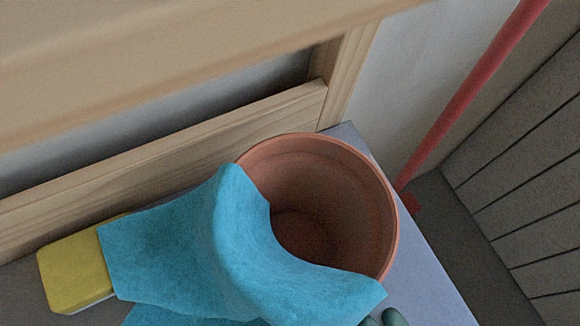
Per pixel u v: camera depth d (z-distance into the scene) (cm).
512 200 117.1
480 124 117.9
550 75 91.7
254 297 30.8
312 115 47.0
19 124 5.6
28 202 35.8
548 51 86.6
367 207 38.0
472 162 126.3
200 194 41.4
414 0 7.5
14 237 39.2
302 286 32.0
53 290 39.1
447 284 45.7
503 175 116.6
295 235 46.1
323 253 45.5
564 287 112.0
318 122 50.0
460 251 135.0
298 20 6.5
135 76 5.8
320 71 43.4
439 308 44.6
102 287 39.5
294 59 44.4
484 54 49.3
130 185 41.1
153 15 5.2
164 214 43.7
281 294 30.8
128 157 38.2
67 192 36.7
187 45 5.8
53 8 5.0
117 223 41.8
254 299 30.8
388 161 104.5
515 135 107.2
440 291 45.3
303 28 6.7
